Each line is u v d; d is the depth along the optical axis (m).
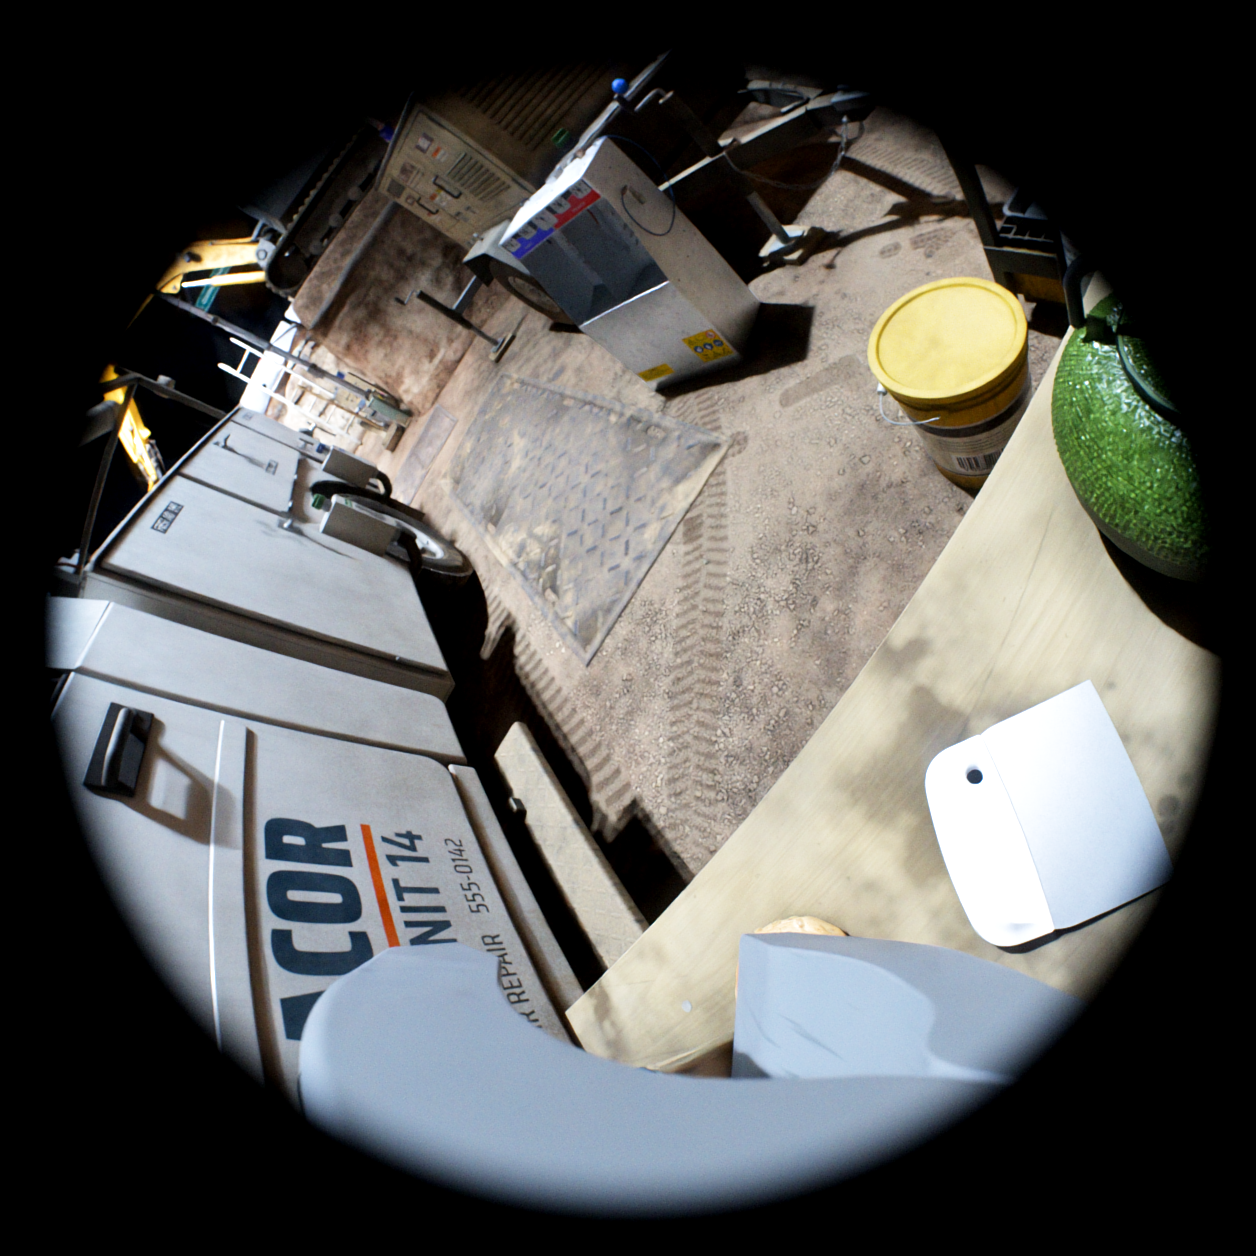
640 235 1.301
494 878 0.901
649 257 1.543
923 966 0.059
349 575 1.539
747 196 1.492
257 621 1.061
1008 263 0.854
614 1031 0.375
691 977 0.348
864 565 1.197
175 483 1.261
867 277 1.413
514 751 1.258
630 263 1.570
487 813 1.052
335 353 4.085
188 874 0.509
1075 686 0.238
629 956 0.391
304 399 6.130
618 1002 0.383
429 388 4.354
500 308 4.056
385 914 0.672
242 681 0.885
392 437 4.834
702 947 0.352
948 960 0.060
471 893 0.816
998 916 0.212
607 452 2.091
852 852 0.304
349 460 2.479
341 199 3.606
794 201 1.781
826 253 1.568
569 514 2.147
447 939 0.700
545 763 1.198
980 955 0.230
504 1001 0.053
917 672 0.310
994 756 0.254
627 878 1.403
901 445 1.203
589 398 2.352
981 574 0.296
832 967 0.071
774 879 0.333
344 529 1.773
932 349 0.811
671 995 0.354
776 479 1.458
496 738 2.049
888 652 0.327
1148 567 0.202
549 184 1.326
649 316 1.579
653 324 1.614
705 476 1.653
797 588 1.312
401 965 0.069
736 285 1.625
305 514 1.791
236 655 0.932
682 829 1.334
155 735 0.638
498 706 2.105
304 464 2.329
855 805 0.312
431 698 1.297
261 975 0.470
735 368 1.719
